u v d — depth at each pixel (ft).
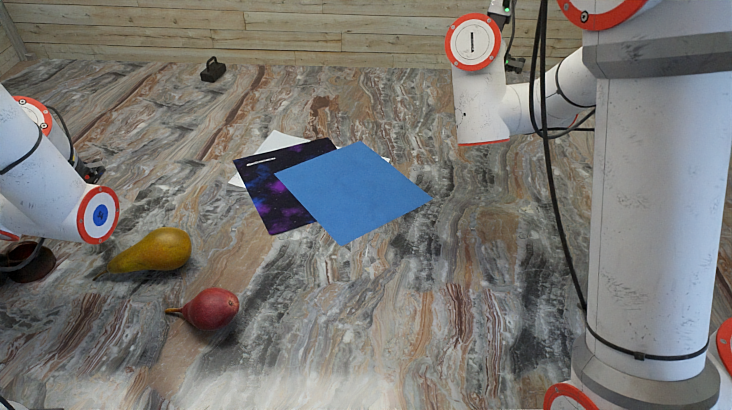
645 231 1.148
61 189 1.846
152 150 3.463
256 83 4.300
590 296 1.351
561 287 2.658
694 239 1.125
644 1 0.962
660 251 1.144
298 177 3.290
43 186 1.775
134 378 2.154
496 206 3.157
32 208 1.826
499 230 2.984
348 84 4.363
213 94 4.116
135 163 3.339
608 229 1.222
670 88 1.042
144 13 4.231
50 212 1.871
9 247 2.709
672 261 1.143
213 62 4.398
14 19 4.231
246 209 3.030
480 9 4.314
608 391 1.283
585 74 1.905
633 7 0.986
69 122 3.690
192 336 2.326
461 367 2.262
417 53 4.576
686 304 1.172
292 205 3.073
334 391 2.145
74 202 1.924
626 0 1.000
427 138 3.741
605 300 1.276
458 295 2.584
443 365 2.265
